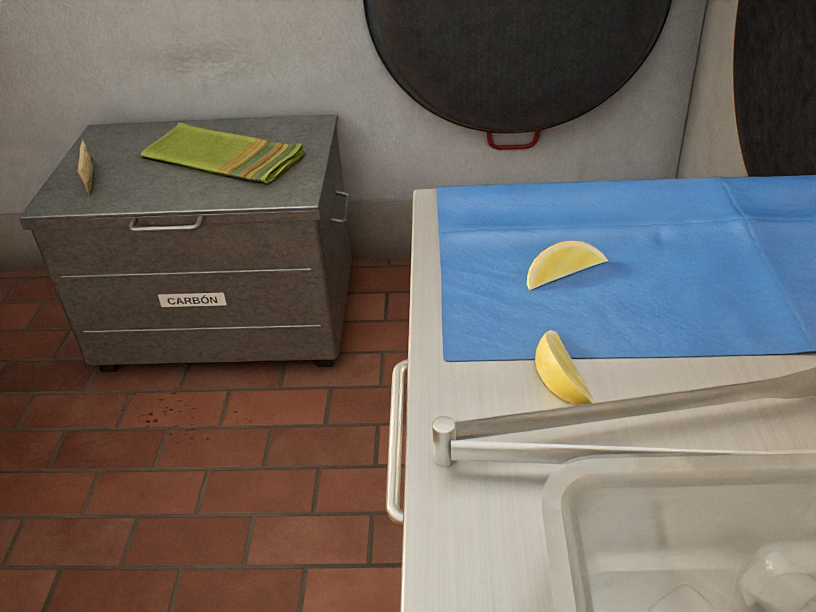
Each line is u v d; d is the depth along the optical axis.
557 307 0.639
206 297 1.760
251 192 1.655
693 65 1.889
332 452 1.706
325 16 1.830
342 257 1.992
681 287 0.651
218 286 1.741
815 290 0.639
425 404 0.563
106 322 1.812
